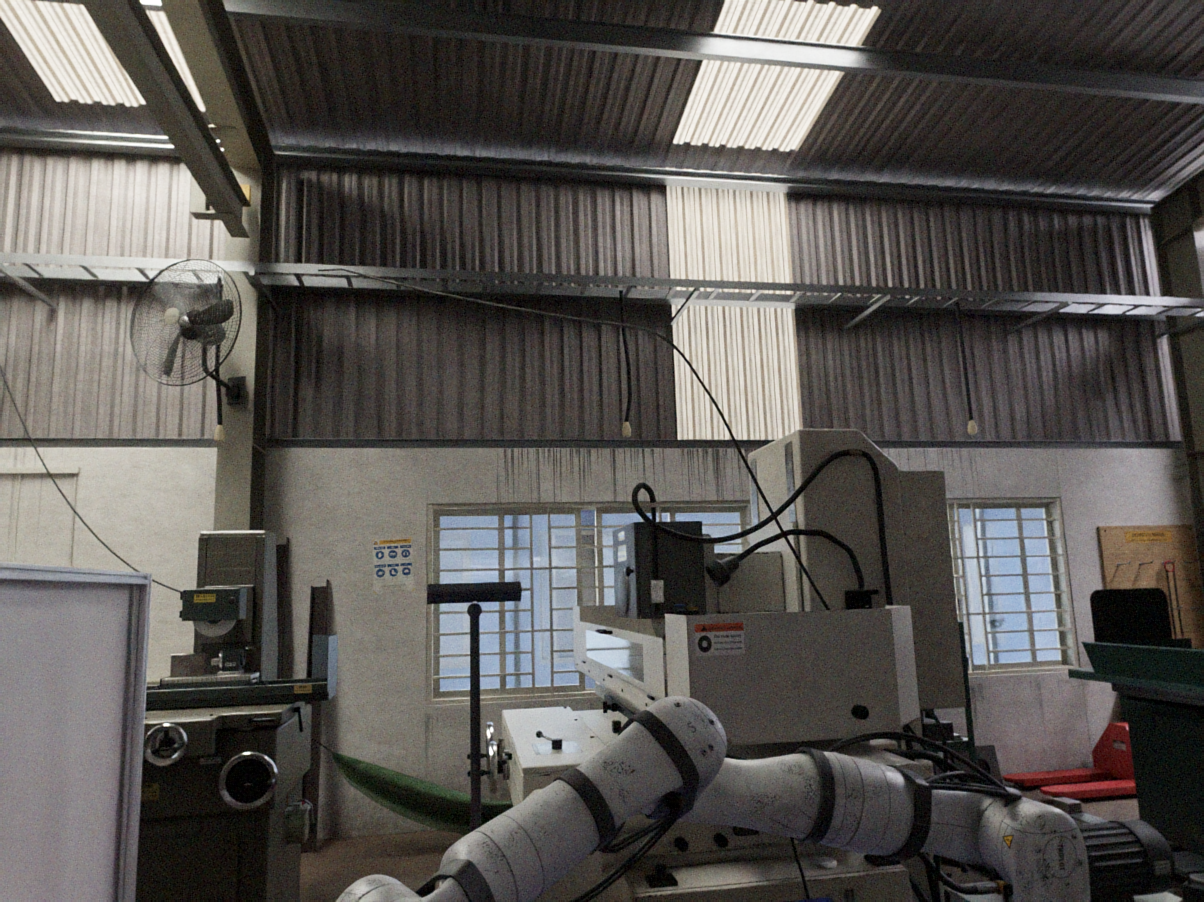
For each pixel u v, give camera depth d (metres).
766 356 6.130
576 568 5.507
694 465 5.750
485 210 5.923
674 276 6.103
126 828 1.335
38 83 5.133
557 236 6.012
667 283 5.333
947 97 5.693
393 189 5.830
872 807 0.803
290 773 3.416
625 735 0.747
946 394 6.367
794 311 6.229
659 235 6.131
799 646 1.843
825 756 0.831
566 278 5.217
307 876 4.308
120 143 5.417
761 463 3.339
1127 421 6.594
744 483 5.793
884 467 3.022
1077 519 6.212
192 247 5.542
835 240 6.410
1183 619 6.209
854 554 2.879
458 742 5.189
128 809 1.343
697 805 0.801
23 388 5.220
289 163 5.726
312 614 5.125
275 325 5.557
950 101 5.733
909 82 5.562
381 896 0.584
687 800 0.746
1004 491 6.142
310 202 5.712
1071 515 6.209
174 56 4.985
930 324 6.416
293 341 5.551
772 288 5.459
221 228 5.574
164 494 5.116
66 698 1.160
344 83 5.275
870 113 5.841
